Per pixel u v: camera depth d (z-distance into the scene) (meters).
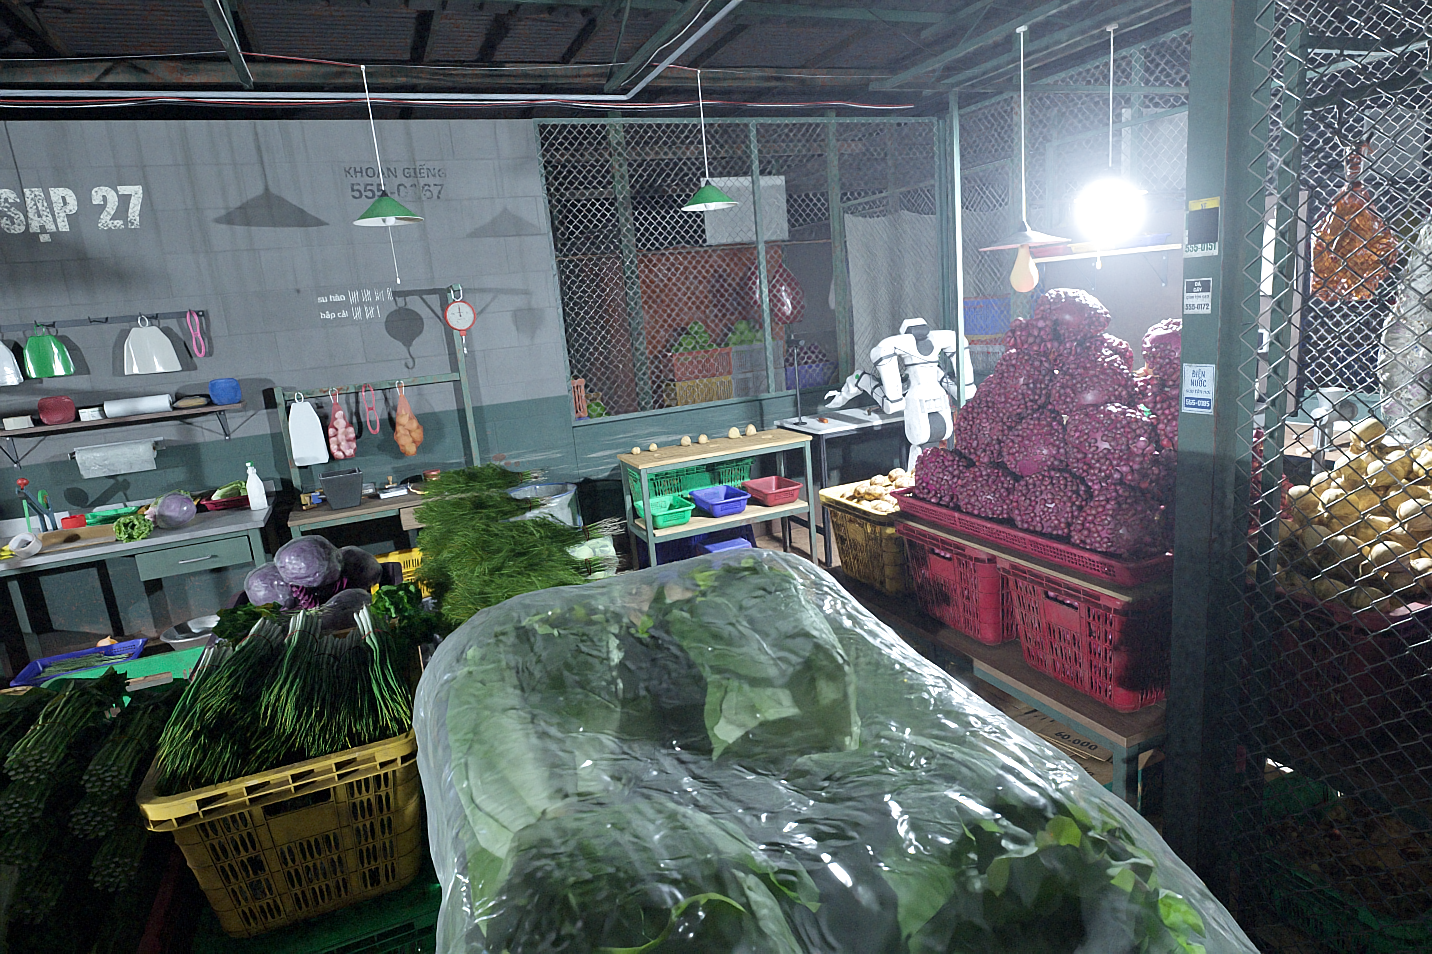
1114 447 1.972
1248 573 1.575
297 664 1.391
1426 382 1.328
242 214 3.936
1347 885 1.696
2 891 1.192
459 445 4.514
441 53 5.529
